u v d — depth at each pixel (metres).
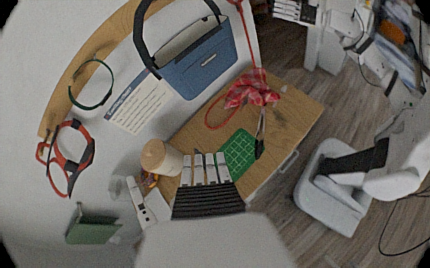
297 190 0.749
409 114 0.116
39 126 0.199
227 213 0.120
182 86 0.361
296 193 0.760
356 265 0.429
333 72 1.229
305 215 0.913
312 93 1.275
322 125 1.127
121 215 0.785
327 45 1.036
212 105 0.616
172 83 0.344
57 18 0.105
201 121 0.615
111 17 0.209
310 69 1.359
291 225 0.925
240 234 0.054
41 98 0.182
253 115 0.539
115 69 0.323
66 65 0.205
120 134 0.468
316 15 0.275
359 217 0.468
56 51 0.159
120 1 0.202
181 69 0.321
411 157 0.094
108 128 0.417
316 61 1.301
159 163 0.442
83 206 0.499
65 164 0.198
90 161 0.289
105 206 0.624
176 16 0.329
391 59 0.855
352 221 0.495
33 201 0.226
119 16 0.222
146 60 0.300
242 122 0.545
